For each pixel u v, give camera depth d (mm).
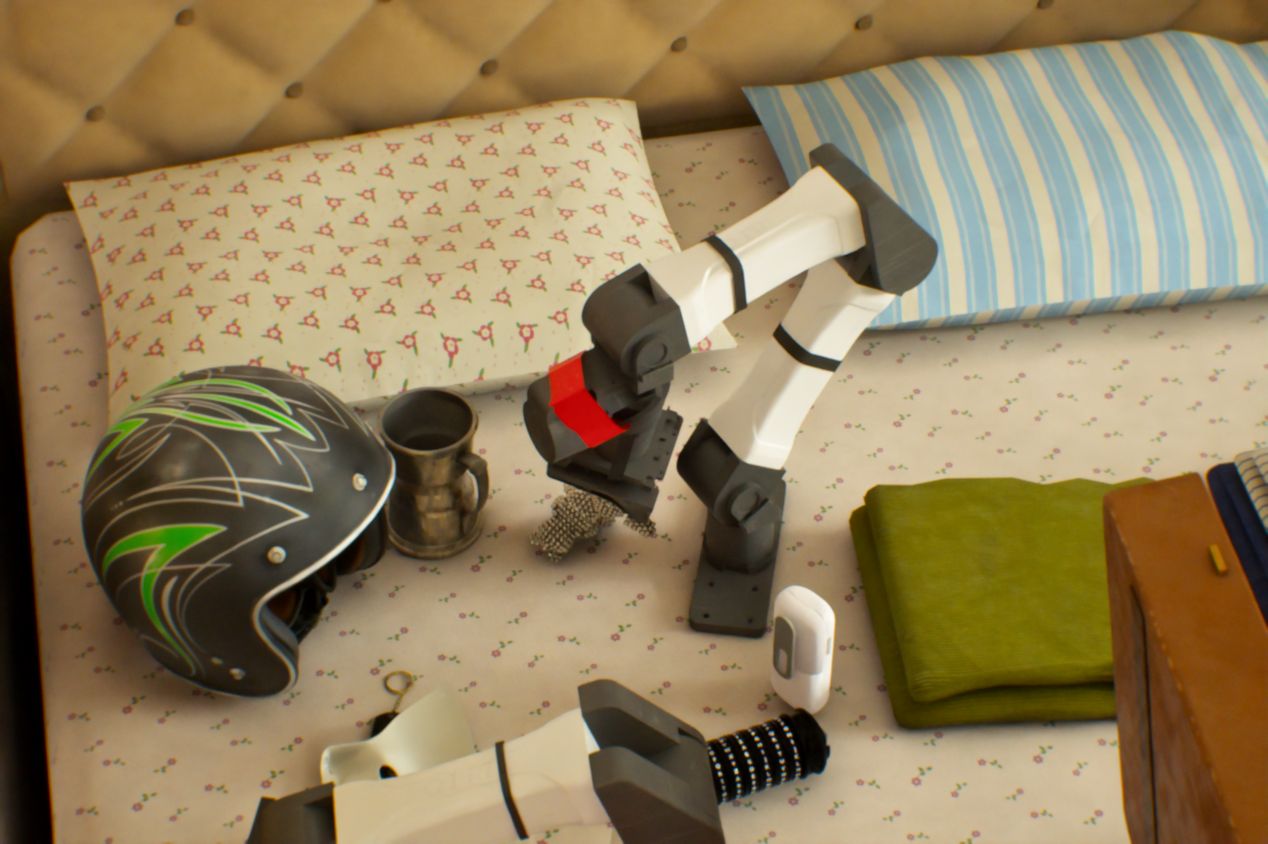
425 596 2528
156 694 2437
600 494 2452
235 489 2285
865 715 2431
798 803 2357
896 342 2800
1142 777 2038
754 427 2432
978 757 2397
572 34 2966
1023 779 2377
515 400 2729
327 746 2397
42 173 2953
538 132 2882
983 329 2817
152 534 2303
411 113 2990
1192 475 1936
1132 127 2848
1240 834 1712
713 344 2707
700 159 3023
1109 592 2011
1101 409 2732
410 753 2375
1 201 2969
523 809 1821
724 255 2290
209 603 2315
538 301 2686
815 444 2690
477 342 2666
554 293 2693
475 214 2785
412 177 2829
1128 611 1940
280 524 2290
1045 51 2969
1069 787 2373
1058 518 2520
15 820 2551
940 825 2343
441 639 2493
